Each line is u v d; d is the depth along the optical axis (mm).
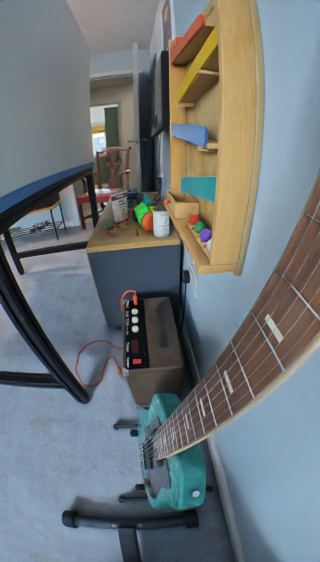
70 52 432
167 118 598
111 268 854
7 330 1109
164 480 245
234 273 383
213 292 570
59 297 1391
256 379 105
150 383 652
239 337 129
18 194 394
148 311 803
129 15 559
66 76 496
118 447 641
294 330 84
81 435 666
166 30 463
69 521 304
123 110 2806
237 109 198
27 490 398
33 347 501
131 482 521
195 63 231
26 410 713
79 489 467
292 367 85
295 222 213
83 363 968
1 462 463
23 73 234
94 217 1476
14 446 551
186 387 873
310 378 196
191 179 422
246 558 168
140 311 801
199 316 753
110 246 791
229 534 308
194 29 168
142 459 407
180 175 656
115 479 526
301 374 214
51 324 1177
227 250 343
